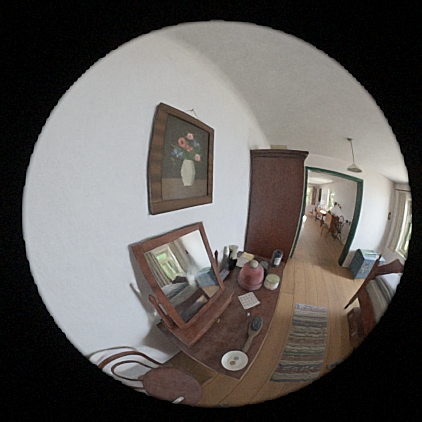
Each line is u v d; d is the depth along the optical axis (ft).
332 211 11.557
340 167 3.789
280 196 3.173
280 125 3.107
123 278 0.775
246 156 3.034
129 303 0.776
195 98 1.079
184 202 1.341
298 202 2.867
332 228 9.936
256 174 3.469
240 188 2.939
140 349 0.599
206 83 1.092
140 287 0.946
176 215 1.349
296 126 2.775
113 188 0.671
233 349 0.759
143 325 0.860
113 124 0.463
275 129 3.539
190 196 1.443
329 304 2.259
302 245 8.567
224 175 2.150
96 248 0.558
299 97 1.252
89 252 0.490
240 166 2.748
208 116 1.419
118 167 0.665
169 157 1.056
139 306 0.888
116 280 0.700
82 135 0.253
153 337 0.946
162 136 0.884
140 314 0.871
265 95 1.680
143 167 0.877
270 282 1.935
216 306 1.420
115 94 0.284
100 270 0.563
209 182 1.687
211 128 1.461
